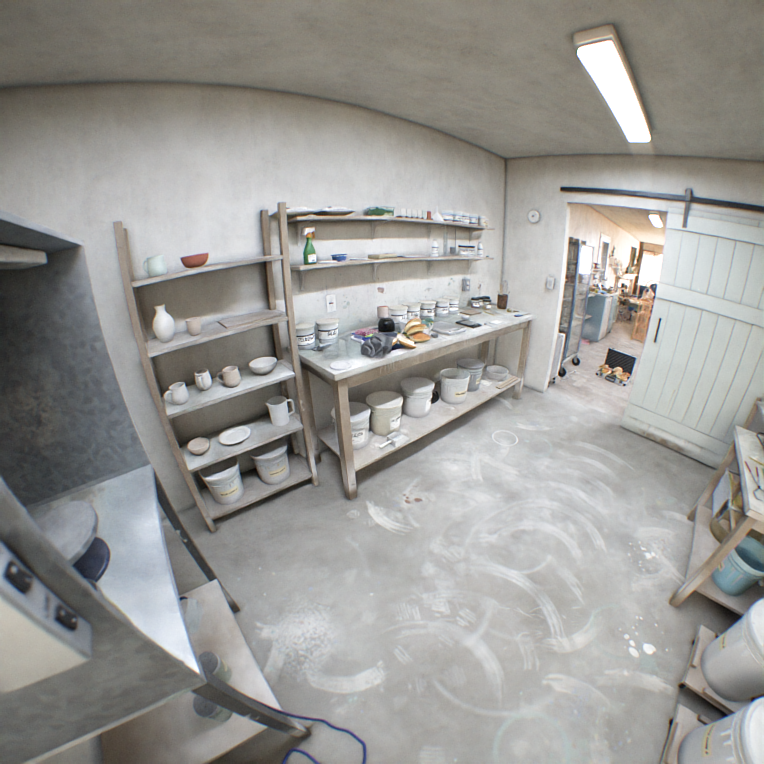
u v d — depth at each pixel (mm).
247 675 752
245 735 574
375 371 1764
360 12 685
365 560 1565
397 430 2248
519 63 948
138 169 1021
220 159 1253
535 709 801
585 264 3315
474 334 2174
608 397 3136
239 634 887
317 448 2269
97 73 660
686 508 1584
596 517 1685
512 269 3079
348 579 1454
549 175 2354
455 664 1029
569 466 2164
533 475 2115
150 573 497
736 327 1525
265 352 1868
